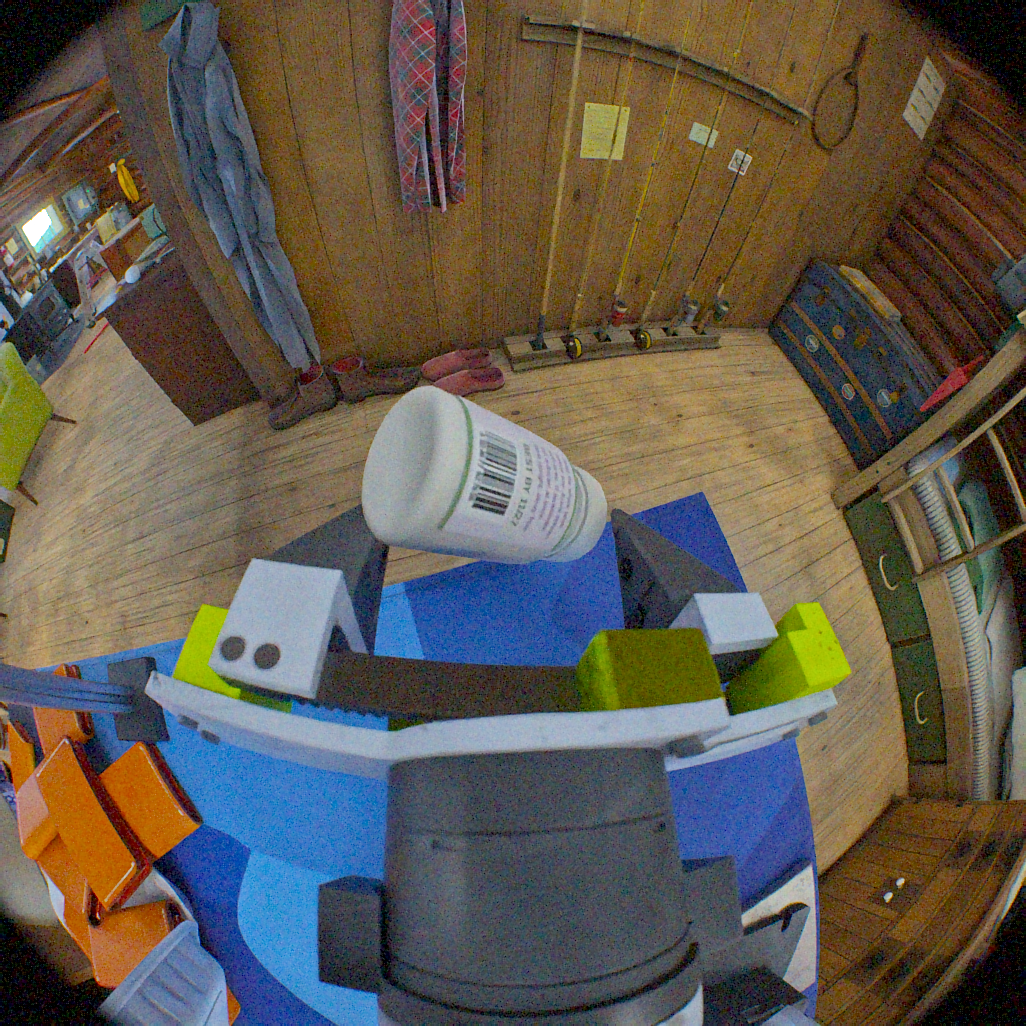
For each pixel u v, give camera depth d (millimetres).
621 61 446
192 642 63
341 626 74
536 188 840
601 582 216
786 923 99
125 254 1213
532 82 509
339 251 848
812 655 67
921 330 1040
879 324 994
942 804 427
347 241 829
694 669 58
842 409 1363
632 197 911
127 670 154
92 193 1469
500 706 63
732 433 1360
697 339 1517
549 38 374
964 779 420
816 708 64
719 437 1346
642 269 1221
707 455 1307
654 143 714
